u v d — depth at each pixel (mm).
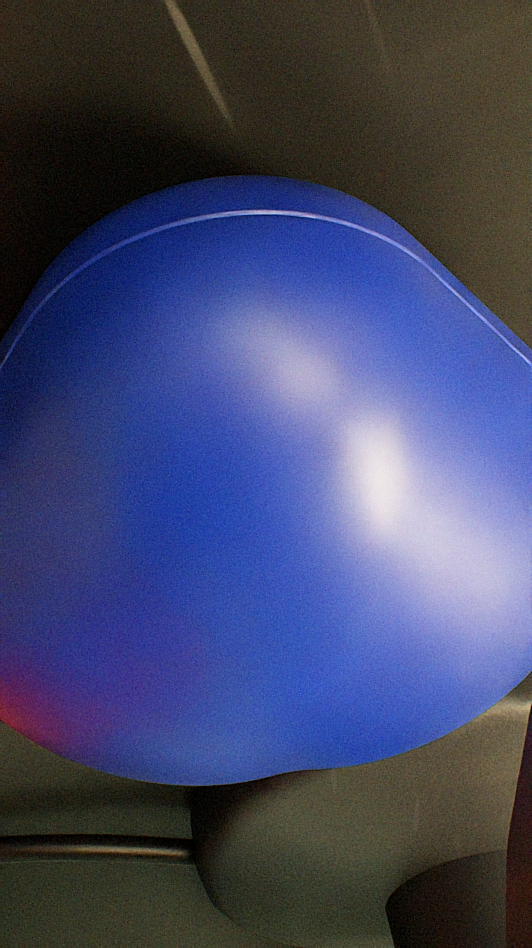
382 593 142
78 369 137
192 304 134
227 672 144
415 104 157
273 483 135
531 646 158
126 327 135
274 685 145
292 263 136
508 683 161
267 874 254
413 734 158
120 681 147
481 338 148
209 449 134
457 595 147
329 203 142
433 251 173
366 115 158
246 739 151
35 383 141
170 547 137
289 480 135
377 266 139
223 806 247
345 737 153
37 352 141
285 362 134
